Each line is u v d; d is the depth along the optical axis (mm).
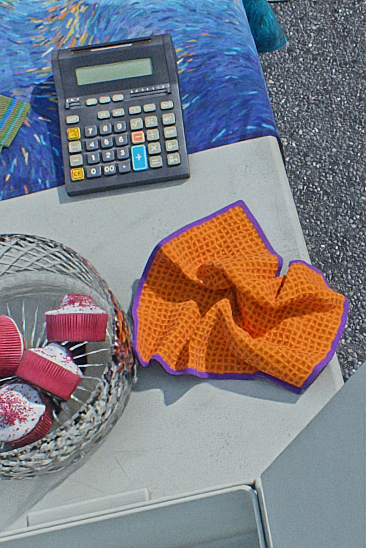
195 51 1321
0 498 1098
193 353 1122
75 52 1274
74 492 1100
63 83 1266
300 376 1118
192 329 1162
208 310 1176
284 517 824
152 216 1229
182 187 1244
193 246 1190
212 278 1169
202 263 1179
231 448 1116
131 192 1242
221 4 1349
